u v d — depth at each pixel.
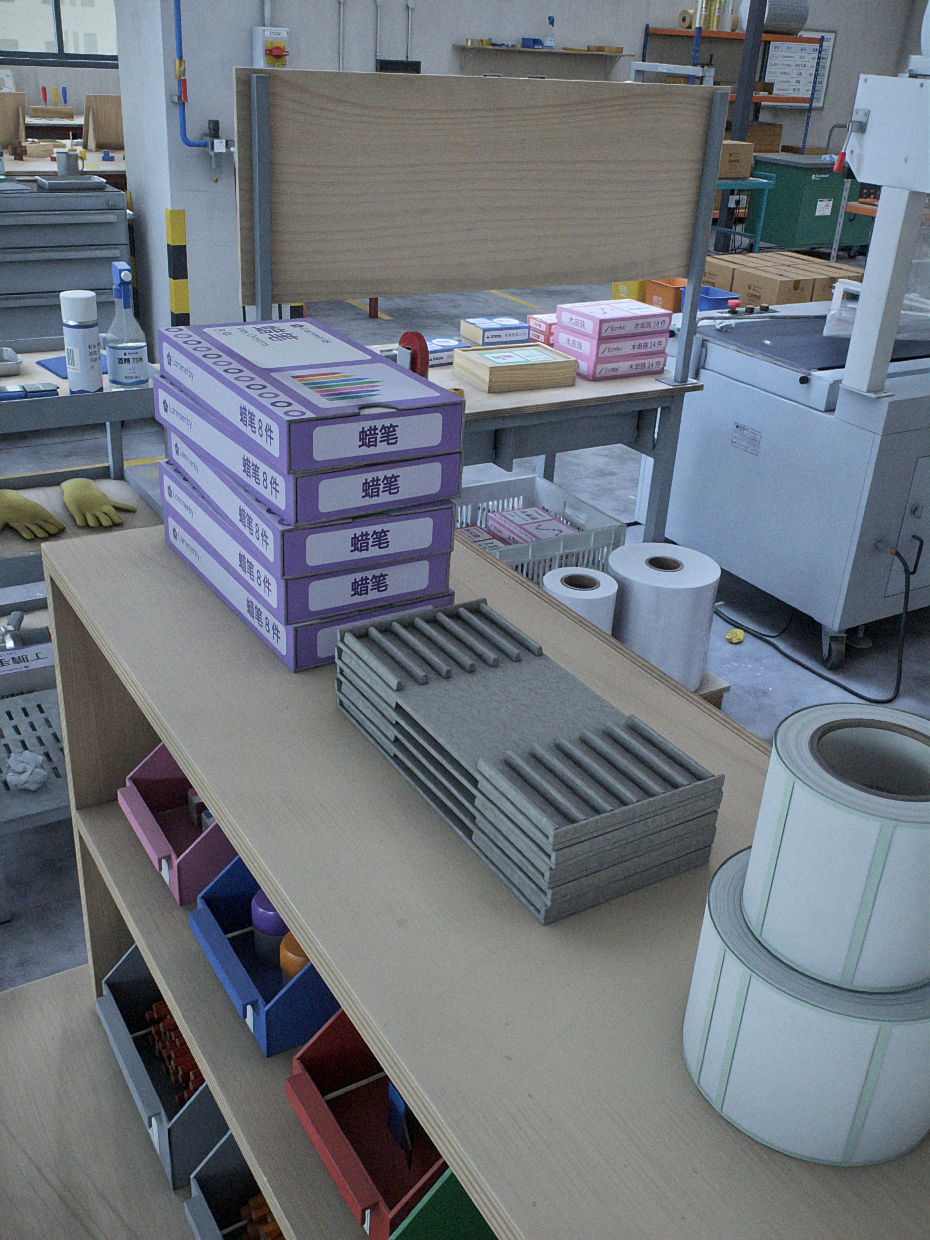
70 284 4.288
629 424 2.975
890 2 11.773
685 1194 0.356
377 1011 0.415
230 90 4.076
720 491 3.401
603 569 3.182
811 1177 0.364
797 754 0.349
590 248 2.589
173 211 4.141
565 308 2.868
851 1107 0.356
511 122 2.364
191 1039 0.660
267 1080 0.634
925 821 0.323
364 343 6.160
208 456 0.666
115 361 2.332
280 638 0.632
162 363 0.712
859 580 3.080
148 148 4.211
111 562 0.739
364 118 2.203
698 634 2.789
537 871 0.456
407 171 2.291
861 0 11.574
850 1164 0.367
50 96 8.235
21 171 5.422
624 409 2.826
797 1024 0.350
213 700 0.597
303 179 2.191
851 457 2.971
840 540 3.054
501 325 2.955
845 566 3.057
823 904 0.342
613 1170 0.362
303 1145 0.599
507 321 3.000
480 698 0.536
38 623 2.803
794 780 0.340
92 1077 0.877
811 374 3.061
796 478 3.142
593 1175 0.360
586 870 0.459
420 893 0.473
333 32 9.061
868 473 2.935
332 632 0.629
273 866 0.483
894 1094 0.355
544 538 3.108
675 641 2.768
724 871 0.397
